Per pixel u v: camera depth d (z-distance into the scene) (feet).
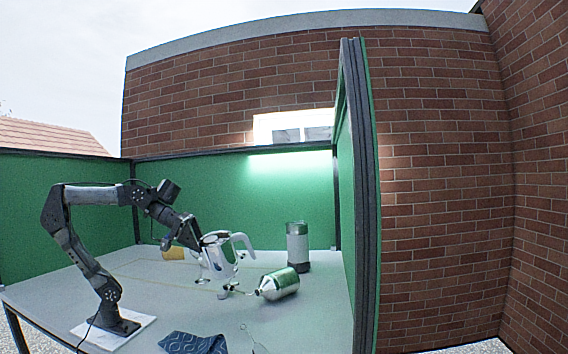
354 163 1.086
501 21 3.614
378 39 4.656
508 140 4.161
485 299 4.226
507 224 4.167
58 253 3.064
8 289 1.942
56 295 2.156
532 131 3.444
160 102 5.529
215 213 4.858
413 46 4.526
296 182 4.587
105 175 4.371
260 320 2.158
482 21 4.169
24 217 2.509
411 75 4.551
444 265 4.437
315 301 2.508
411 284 4.559
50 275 2.712
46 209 1.432
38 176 2.817
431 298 4.472
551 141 2.951
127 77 5.751
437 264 4.466
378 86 4.677
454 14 4.302
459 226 4.389
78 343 1.359
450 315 4.377
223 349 1.635
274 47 5.040
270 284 2.484
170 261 3.992
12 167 2.344
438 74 4.444
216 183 4.852
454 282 4.386
